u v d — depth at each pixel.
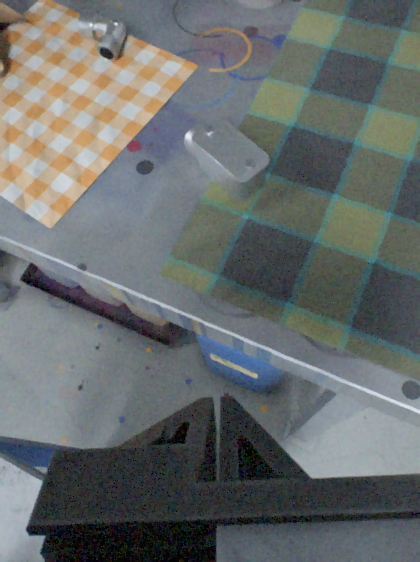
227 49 0.443
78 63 0.449
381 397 0.301
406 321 0.319
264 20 0.456
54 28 0.473
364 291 0.330
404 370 0.305
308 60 0.428
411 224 0.349
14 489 0.450
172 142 0.401
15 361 1.252
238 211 0.366
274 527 0.080
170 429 0.120
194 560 0.088
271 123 0.400
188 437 0.111
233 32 0.452
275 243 0.351
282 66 0.427
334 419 0.703
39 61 0.455
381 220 0.353
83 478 0.089
